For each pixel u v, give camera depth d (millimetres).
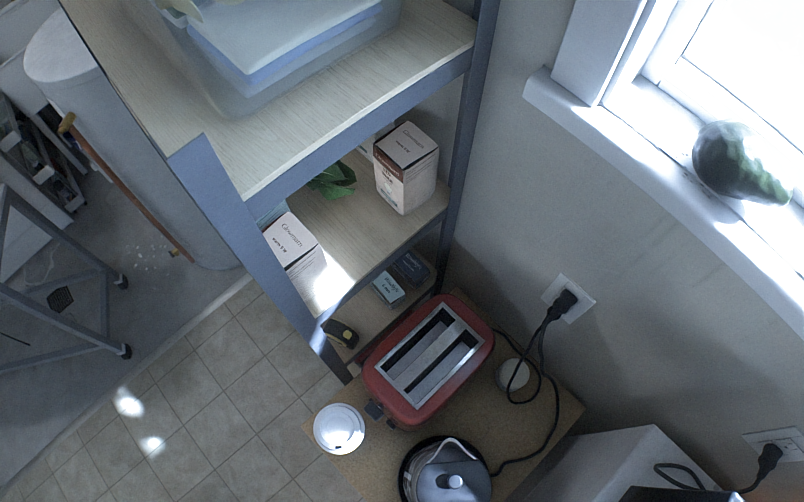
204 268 1944
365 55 401
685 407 614
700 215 359
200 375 1734
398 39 412
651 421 730
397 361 825
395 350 756
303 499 1537
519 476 828
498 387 908
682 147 383
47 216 1861
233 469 1575
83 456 1550
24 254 1869
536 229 643
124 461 1558
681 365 561
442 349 758
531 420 878
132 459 1564
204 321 1836
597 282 606
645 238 475
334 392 1722
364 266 656
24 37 1721
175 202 1417
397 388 728
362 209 697
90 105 962
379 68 393
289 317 551
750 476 569
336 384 1736
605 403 837
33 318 1809
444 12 433
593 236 549
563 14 368
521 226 670
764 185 312
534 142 522
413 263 981
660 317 539
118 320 1824
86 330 1449
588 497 607
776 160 310
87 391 1675
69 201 1998
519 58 448
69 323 1350
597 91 384
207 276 1927
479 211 740
